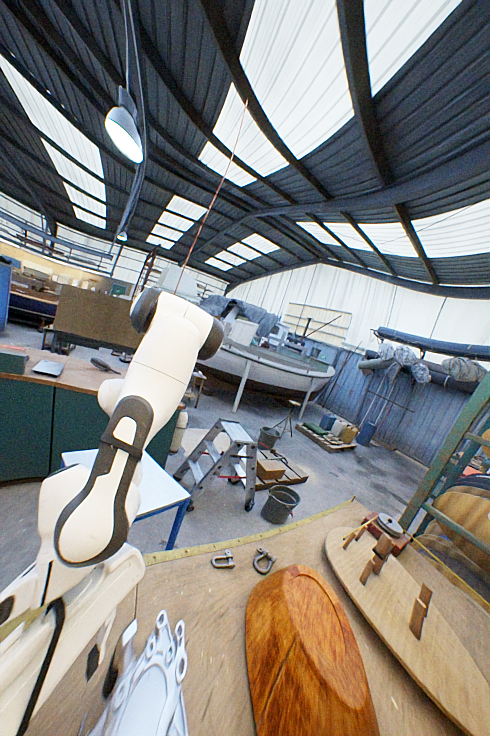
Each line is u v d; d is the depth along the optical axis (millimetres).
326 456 3985
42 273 10480
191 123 4019
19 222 4698
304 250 9676
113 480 275
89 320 2724
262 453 3218
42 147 6528
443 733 489
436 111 2568
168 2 2973
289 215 6707
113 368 2024
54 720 346
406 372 5316
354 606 573
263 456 3112
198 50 3087
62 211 9189
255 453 1913
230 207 7657
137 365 370
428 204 3407
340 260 8603
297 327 10419
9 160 7166
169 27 3127
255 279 13874
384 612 549
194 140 4396
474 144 2563
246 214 7753
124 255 12704
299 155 3565
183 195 7180
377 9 2242
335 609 426
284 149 3494
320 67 2598
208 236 10380
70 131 5762
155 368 366
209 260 13351
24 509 1240
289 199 5293
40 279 10532
